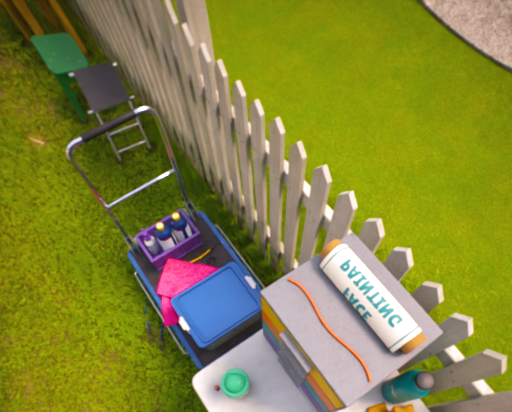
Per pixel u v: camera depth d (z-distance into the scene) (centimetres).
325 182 100.7
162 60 158.6
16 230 219.9
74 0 253.4
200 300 159.8
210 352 170.7
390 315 71.1
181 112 182.9
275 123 105.1
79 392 184.2
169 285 182.3
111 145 244.3
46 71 268.5
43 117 252.8
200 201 224.6
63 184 231.8
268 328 98.7
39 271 209.3
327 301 78.9
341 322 77.1
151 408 180.7
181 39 131.5
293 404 110.1
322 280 80.8
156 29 146.3
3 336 196.2
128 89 258.5
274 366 114.3
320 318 77.0
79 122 253.3
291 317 77.8
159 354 190.5
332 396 76.3
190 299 160.1
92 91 200.4
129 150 239.6
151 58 173.7
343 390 72.1
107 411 180.3
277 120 104.1
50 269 208.3
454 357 98.9
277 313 78.3
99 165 237.7
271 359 115.1
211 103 138.3
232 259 188.1
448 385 105.2
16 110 255.7
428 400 177.5
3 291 206.2
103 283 204.7
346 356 74.5
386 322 71.6
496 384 179.6
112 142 227.5
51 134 247.6
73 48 231.9
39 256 213.3
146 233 174.1
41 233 217.7
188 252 188.4
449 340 91.8
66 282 207.1
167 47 144.5
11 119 251.0
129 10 163.0
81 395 183.0
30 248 213.5
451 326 87.6
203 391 112.1
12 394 184.5
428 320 76.8
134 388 183.9
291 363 87.0
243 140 133.4
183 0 124.6
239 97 114.6
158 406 181.0
